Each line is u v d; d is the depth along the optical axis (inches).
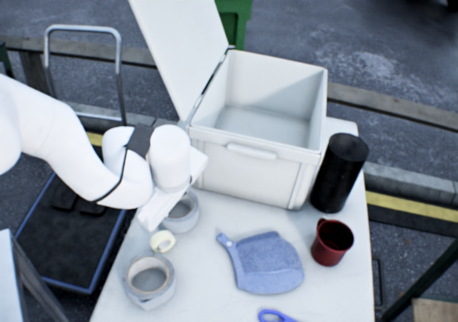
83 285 52.02
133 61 77.29
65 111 17.85
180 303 27.88
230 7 84.32
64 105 18.21
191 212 32.46
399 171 78.60
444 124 70.05
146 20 25.63
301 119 46.46
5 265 27.45
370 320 27.65
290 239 33.26
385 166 79.42
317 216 35.47
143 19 25.25
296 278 29.29
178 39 30.29
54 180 66.80
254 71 43.38
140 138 22.70
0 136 12.92
